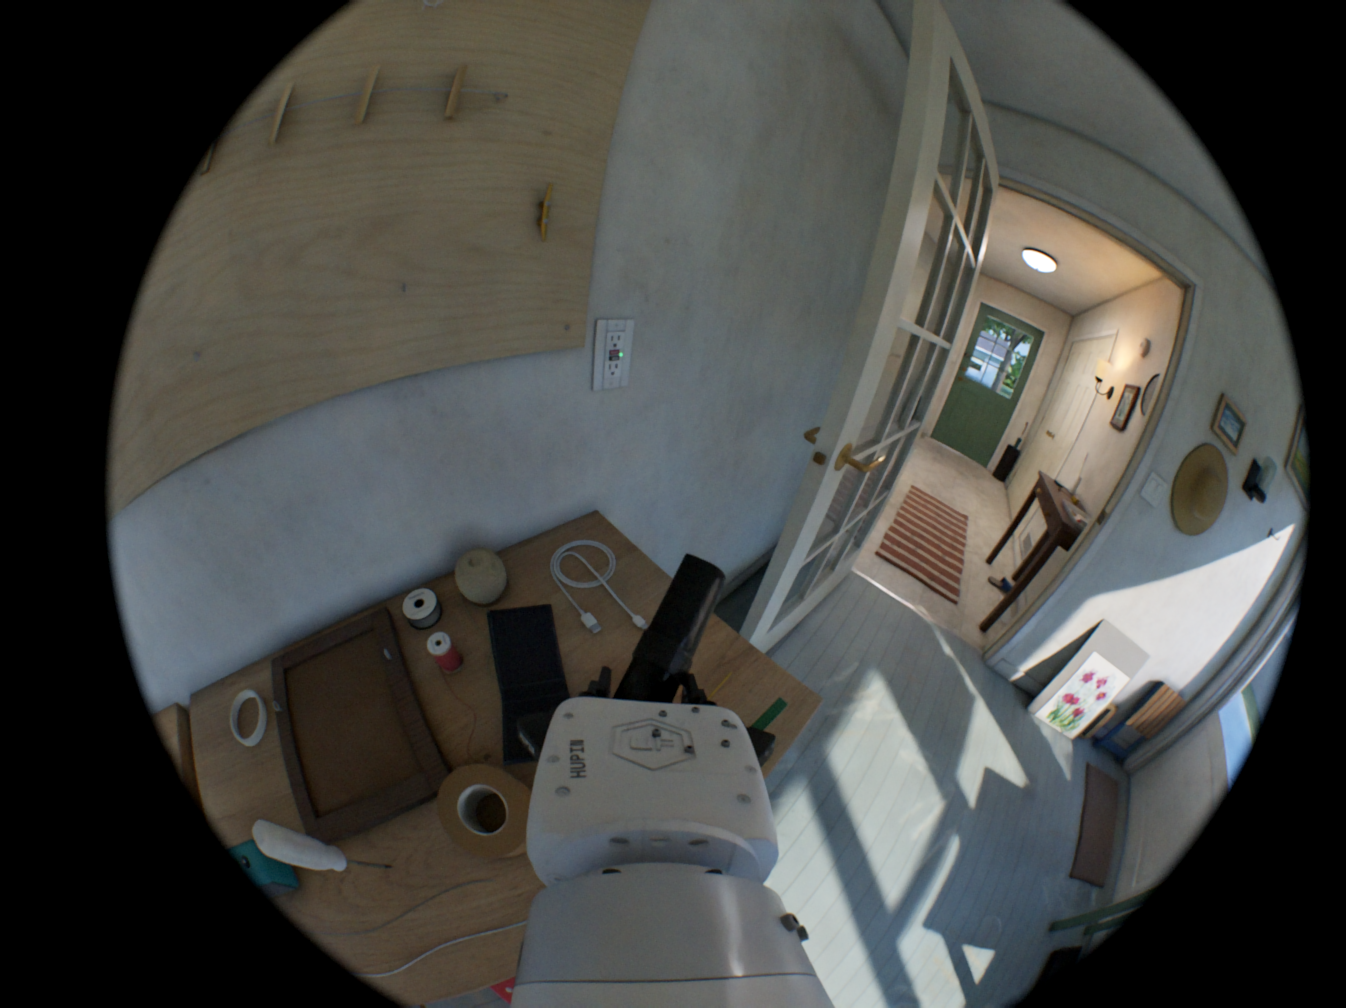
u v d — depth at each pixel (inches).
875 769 36.30
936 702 45.76
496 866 6.62
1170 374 18.73
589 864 2.57
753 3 8.36
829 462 25.79
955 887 18.07
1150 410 23.99
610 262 16.82
